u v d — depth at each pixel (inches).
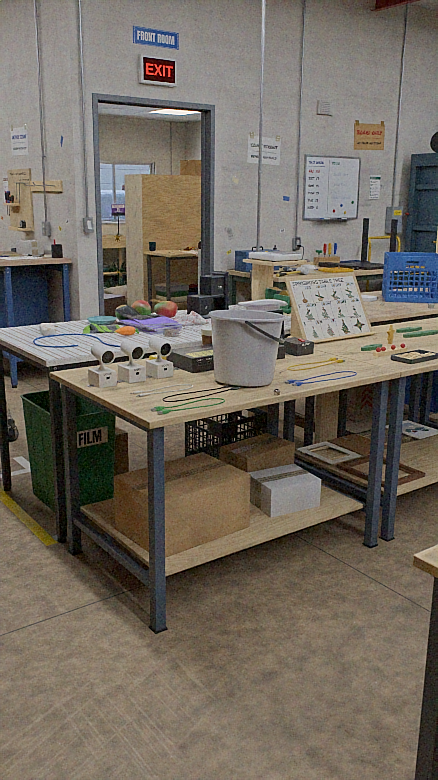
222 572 109.64
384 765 72.80
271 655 90.00
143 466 151.89
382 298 178.49
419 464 134.37
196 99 222.71
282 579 107.83
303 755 73.99
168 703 81.33
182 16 213.92
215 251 239.21
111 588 104.87
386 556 115.05
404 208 289.48
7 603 100.76
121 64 205.88
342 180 265.58
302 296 132.09
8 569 109.84
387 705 81.39
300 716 79.52
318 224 263.84
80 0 193.95
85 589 104.53
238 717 79.27
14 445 163.66
